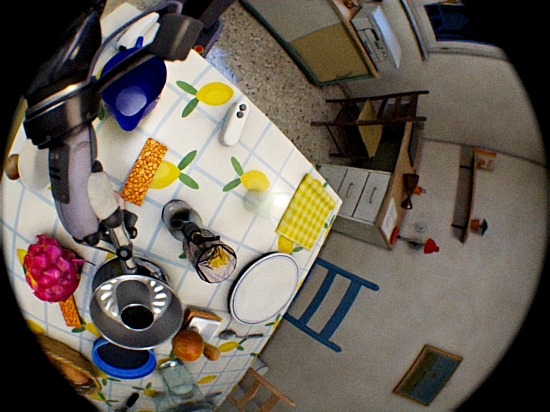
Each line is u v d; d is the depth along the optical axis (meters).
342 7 0.723
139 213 0.316
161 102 0.296
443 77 0.972
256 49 1.124
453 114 1.204
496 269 0.815
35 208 0.164
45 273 0.131
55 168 0.071
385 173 1.288
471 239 1.088
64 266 0.167
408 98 1.426
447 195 1.386
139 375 0.307
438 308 1.057
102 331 0.215
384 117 1.854
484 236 1.003
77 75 0.054
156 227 0.343
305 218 0.617
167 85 0.292
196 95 0.335
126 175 0.287
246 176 0.455
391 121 1.091
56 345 0.155
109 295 0.282
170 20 0.056
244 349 0.583
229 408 1.452
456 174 1.377
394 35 0.873
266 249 0.544
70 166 0.077
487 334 0.622
